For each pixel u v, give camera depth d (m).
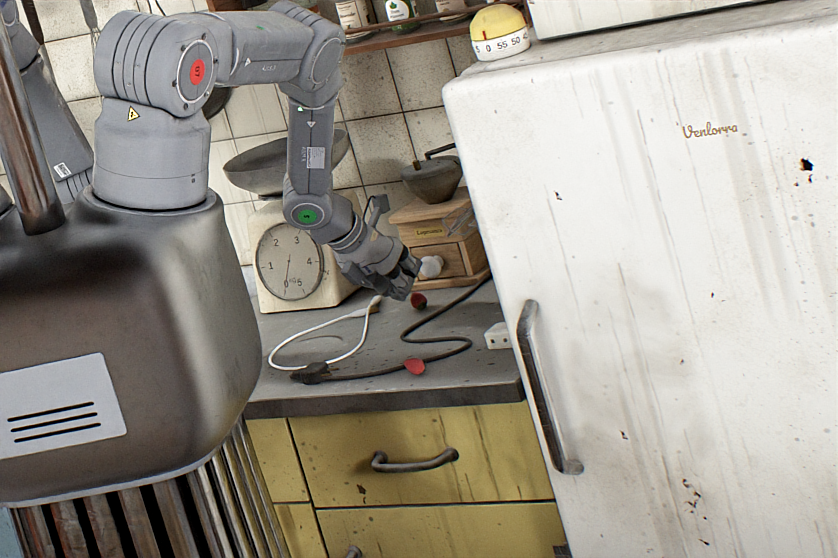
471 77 2.911
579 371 2.941
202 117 2.824
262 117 3.850
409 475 3.205
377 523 3.263
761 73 2.674
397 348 3.318
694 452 2.884
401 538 3.248
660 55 2.741
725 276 2.783
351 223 3.327
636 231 2.831
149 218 2.774
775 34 2.654
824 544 2.822
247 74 2.924
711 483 2.884
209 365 2.742
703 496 2.896
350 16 3.617
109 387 2.710
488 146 2.911
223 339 2.795
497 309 3.352
